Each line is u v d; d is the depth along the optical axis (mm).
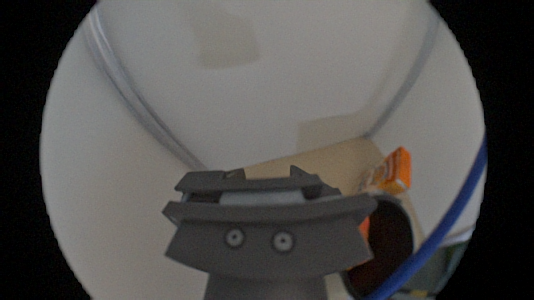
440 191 200
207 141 402
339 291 252
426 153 298
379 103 439
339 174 571
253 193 52
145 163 219
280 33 180
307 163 626
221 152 477
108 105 115
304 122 449
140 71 149
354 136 684
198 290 205
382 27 138
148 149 238
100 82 83
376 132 642
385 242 241
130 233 121
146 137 235
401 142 459
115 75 103
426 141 291
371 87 344
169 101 238
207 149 437
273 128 437
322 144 651
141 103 195
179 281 170
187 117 296
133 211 149
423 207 299
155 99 217
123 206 129
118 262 65
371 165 580
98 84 79
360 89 348
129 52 105
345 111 445
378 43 186
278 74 265
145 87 182
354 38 187
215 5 110
